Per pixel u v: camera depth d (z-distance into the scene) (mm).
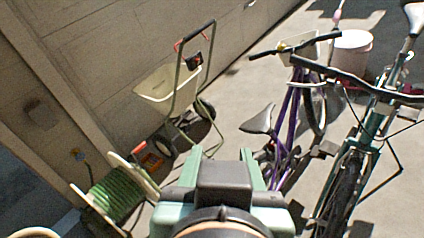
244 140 1959
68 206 1897
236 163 164
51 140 1499
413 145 1577
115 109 1920
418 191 1366
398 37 2485
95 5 1625
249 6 2768
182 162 1945
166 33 2091
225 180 142
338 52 2030
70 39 1567
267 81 2470
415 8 1113
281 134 1912
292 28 3198
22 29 1244
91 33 1648
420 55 2202
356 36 2048
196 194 139
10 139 1330
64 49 1553
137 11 1850
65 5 1496
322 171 1596
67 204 1914
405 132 1661
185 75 1881
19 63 1292
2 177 2361
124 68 1888
